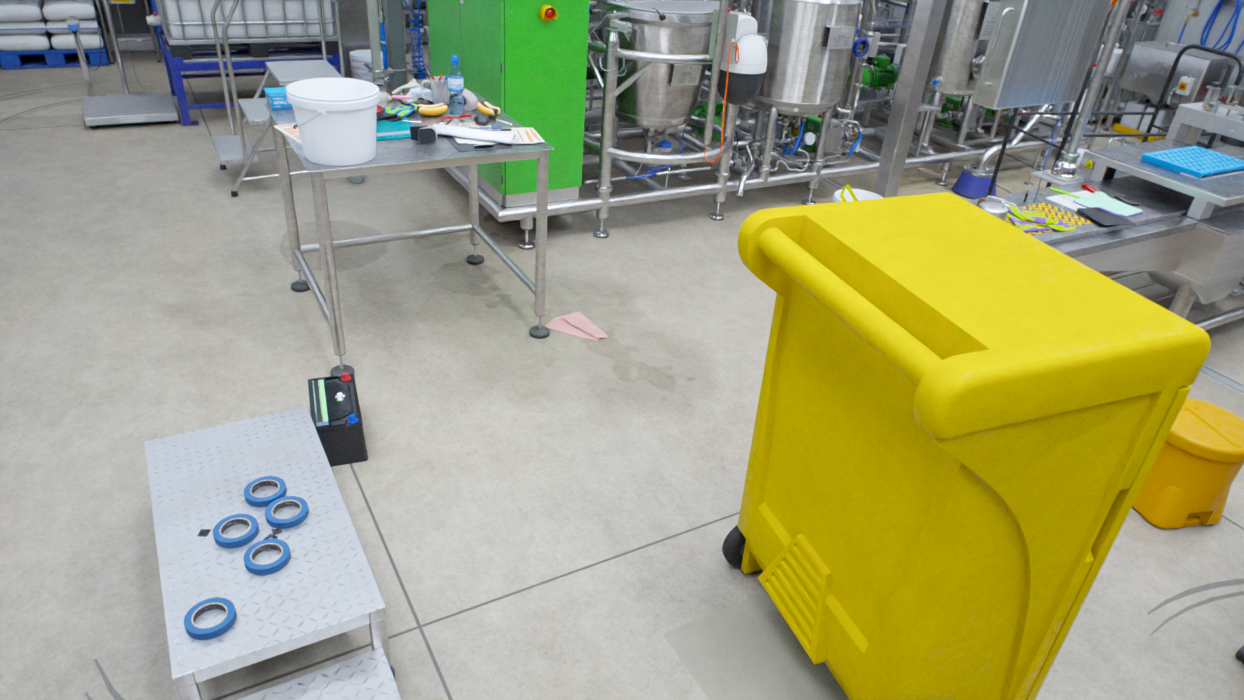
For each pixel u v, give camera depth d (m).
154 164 5.541
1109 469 1.830
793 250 1.960
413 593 2.597
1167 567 2.975
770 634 2.572
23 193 4.966
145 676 2.274
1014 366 1.508
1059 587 2.037
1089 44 3.786
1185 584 2.908
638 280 4.626
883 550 1.967
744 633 2.567
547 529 2.888
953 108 6.765
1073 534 1.924
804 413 2.219
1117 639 2.668
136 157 5.624
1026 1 3.445
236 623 2.087
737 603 2.669
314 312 4.037
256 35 6.230
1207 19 8.123
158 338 3.728
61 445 3.058
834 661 2.217
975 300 1.721
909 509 1.851
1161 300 4.965
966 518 1.754
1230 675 2.579
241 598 2.155
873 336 1.680
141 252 4.433
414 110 3.829
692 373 3.838
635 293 4.487
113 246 4.467
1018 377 1.510
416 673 2.351
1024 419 1.584
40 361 3.503
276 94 3.676
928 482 1.776
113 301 3.973
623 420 3.477
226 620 2.065
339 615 2.134
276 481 2.513
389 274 4.446
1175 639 2.687
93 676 2.261
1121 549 3.038
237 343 3.745
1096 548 1.995
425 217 5.143
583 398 3.592
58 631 2.374
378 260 4.579
